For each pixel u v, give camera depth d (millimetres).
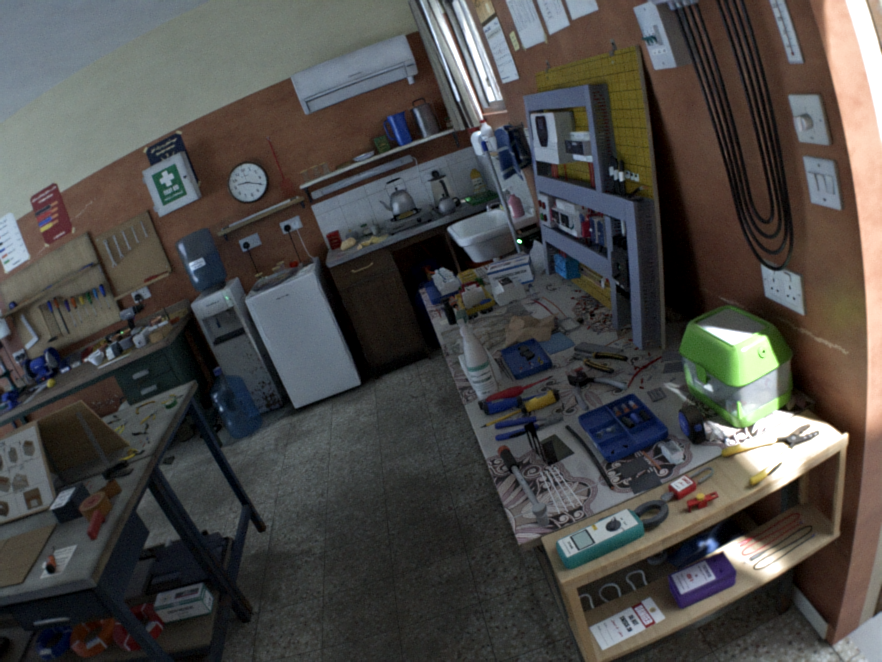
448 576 2148
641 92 1359
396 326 4011
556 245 2193
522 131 2757
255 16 3705
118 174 3918
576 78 1765
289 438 3739
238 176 4022
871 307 853
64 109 3695
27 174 3795
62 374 4059
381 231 4167
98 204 3962
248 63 3808
